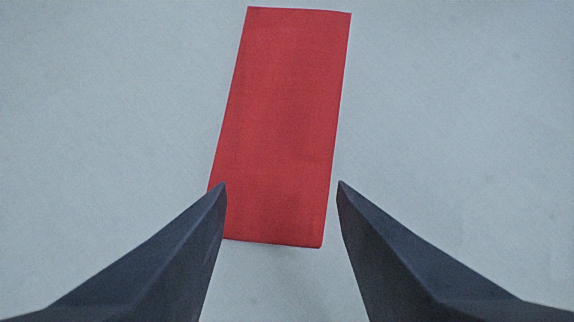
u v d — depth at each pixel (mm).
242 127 157
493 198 161
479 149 167
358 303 148
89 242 154
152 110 170
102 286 52
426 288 51
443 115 171
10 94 172
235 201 146
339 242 155
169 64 177
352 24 184
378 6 187
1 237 154
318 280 150
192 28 182
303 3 187
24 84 173
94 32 181
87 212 157
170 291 60
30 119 168
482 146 167
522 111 172
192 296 72
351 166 164
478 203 160
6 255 152
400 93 174
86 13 184
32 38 180
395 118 170
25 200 158
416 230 156
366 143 167
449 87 175
